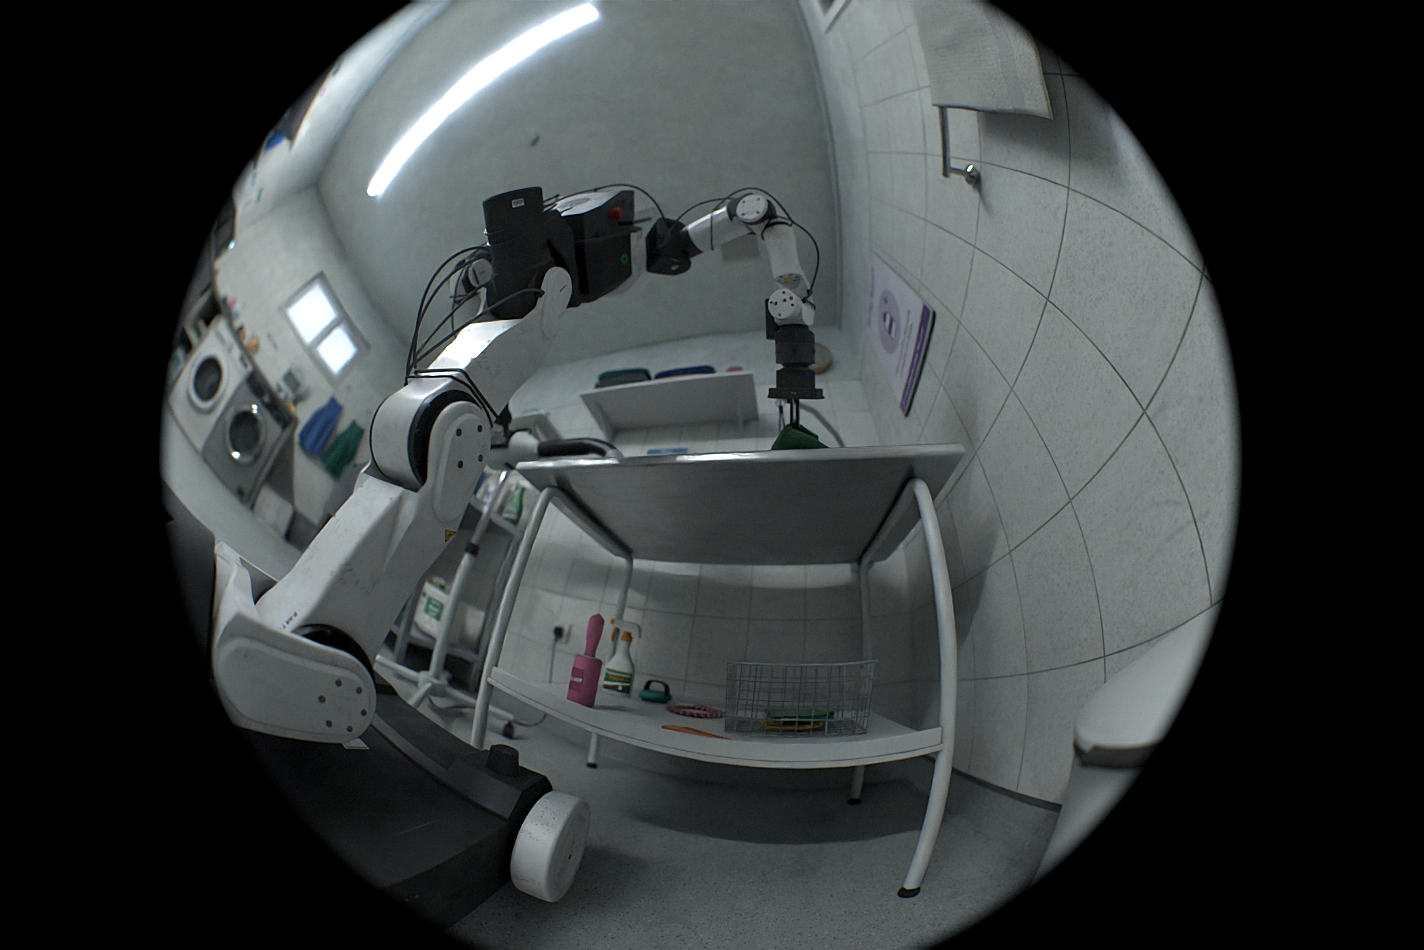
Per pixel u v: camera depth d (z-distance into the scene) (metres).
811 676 0.822
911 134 0.374
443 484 0.280
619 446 1.685
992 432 0.467
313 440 1.324
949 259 0.492
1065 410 0.244
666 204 1.452
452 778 0.154
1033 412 0.328
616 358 2.322
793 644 0.907
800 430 0.673
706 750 0.304
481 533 0.907
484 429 0.348
